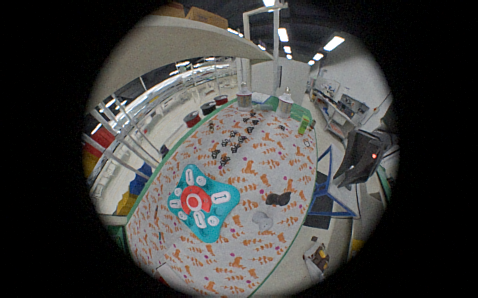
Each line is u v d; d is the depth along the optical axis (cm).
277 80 60.4
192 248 7.7
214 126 45.5
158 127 218.9
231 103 63.9
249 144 36.0
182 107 291.3
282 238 10.7
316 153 29.5
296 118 48.1
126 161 107.2
